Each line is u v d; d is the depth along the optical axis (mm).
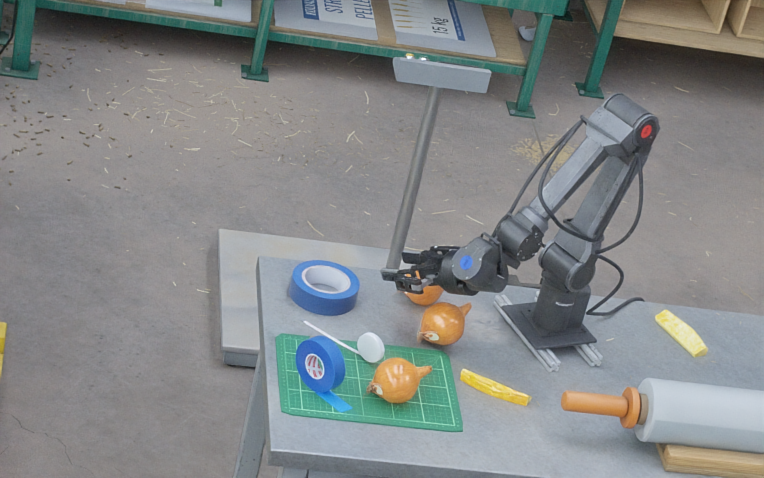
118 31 5828
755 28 6288
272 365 3047
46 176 5014
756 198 5739
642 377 3236
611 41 6034
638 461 3026
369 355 3093
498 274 3076
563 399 3014
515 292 3389
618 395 3175
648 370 3259
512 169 5580
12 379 4242
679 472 3021
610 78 6267
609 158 3151
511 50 5900
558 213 5408
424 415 3009
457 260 3039
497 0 5690
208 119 5461
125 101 5455
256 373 3380
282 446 2872
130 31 5845
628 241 5352
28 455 4030
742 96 6358
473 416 3039
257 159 5322
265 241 4816
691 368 3292
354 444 2913
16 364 4292
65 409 4189
